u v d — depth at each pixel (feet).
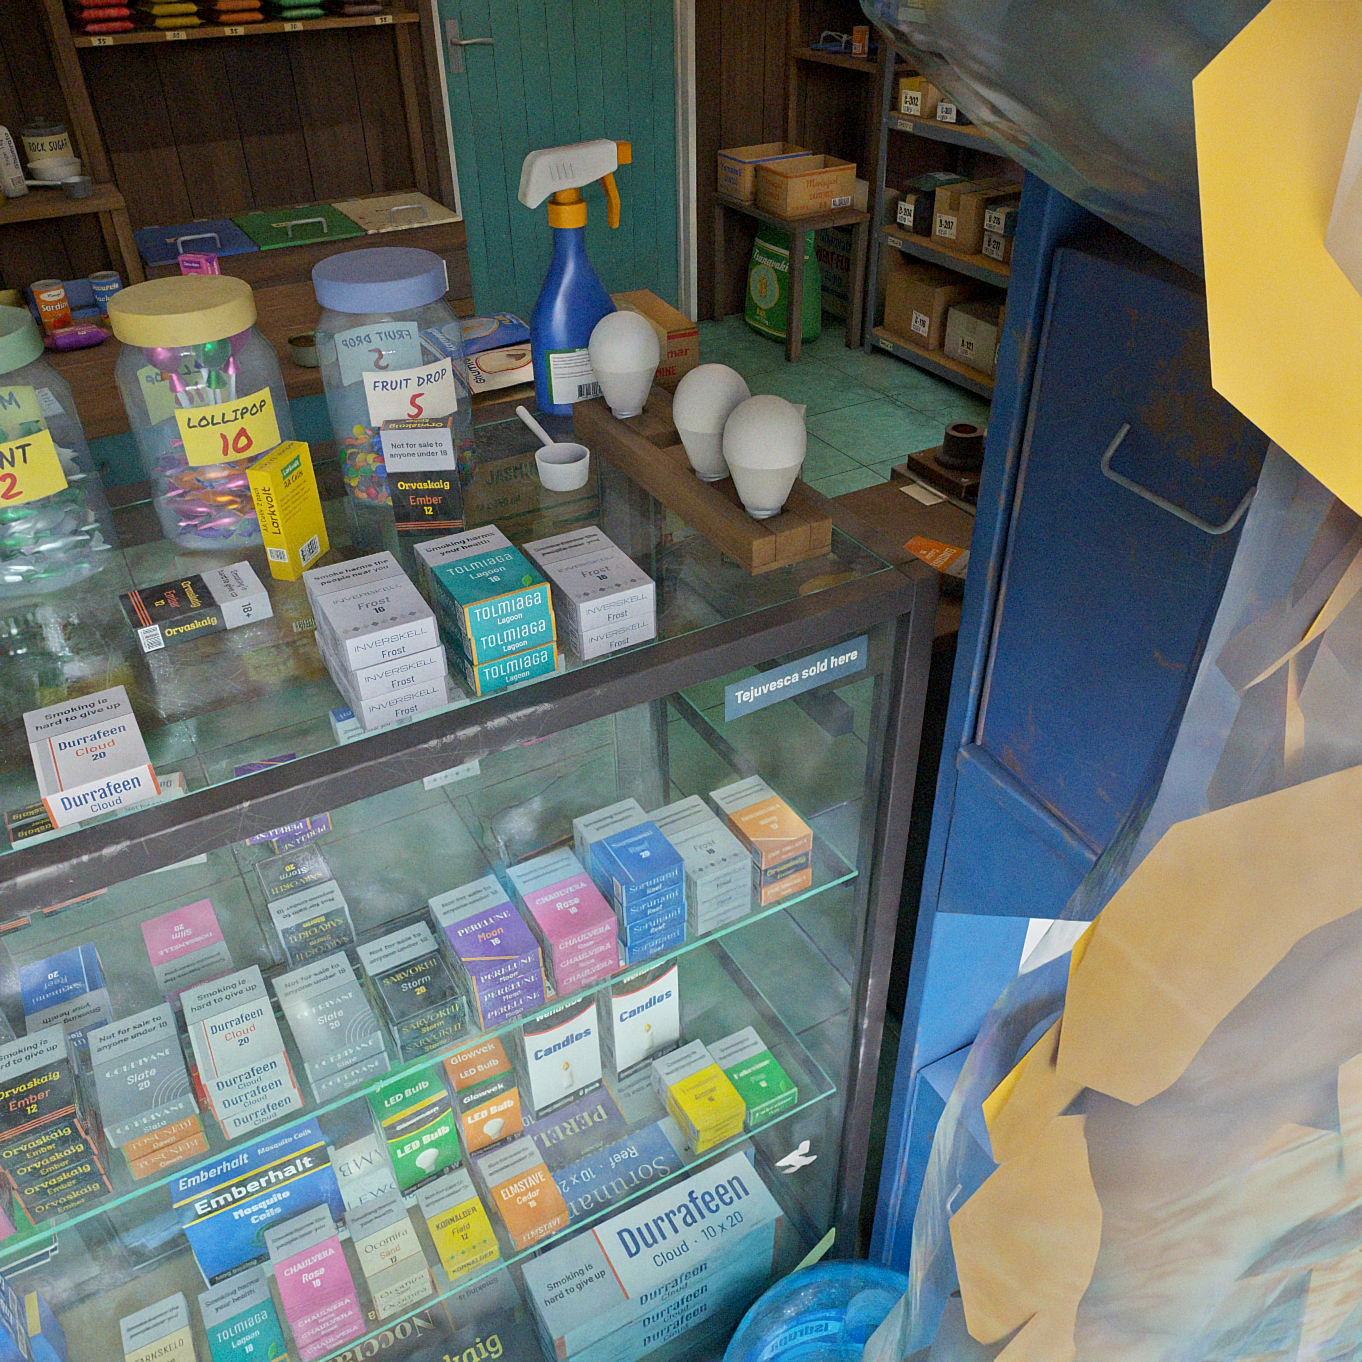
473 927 2.914
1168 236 2.187
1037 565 2.492
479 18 12.214
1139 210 0.635
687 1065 3.839
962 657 2.790
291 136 11.670
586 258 3.323
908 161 14.236
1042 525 2.444
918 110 12.127
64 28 9.627
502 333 8.191
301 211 11.597
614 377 3.175
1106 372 2.169
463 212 13.129
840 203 13.291
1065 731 2.553
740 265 14.948
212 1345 3.206
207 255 7.356
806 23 13.762
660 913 3.033
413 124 12.064
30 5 10.155
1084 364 2.214
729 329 14.774
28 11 10.168
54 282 7.153
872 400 12.816
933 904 3.235
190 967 2.997
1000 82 0.530
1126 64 0.438
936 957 3.352
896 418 12.392
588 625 2.414
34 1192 2.467
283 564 2.719
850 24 14.057
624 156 3.226
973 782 2.890
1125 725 2.374
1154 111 0.461
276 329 7.222
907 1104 3.738
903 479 4.477
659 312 8.172
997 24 0.475
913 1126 3.794
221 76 11.116
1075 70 0.468
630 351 3.129
